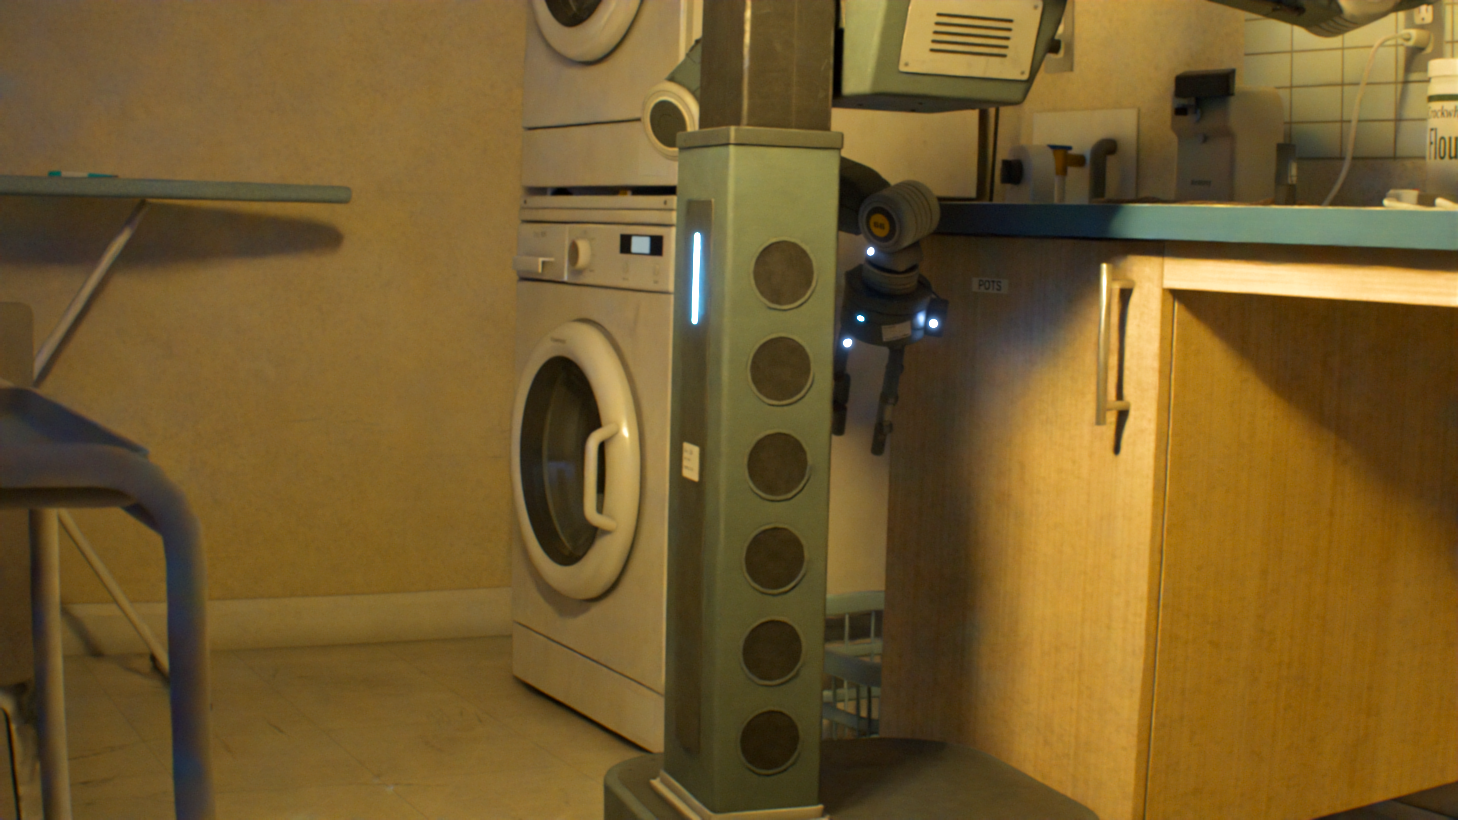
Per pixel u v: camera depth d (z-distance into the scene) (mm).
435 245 3730
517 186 3816
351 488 3656
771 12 1783
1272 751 2121
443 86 3723
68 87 3326
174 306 3456
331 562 3639
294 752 2853
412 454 3721
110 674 3237
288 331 3578
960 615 2290
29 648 2004
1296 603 2126
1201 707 2056
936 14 1771
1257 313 2070
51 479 896
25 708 2008
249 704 3122
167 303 3448
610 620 3061
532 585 3330
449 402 3759
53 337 3071
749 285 1771
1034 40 1817
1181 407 2017
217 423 3509
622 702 3029
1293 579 2121
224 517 3521
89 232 3362
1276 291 1852
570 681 3199
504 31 3785
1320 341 2125
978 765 2048
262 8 3519
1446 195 2029
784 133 1776
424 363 3728
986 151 3268
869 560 3092
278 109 3547
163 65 3422
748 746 1788
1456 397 2259
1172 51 2869
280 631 3574
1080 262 2111
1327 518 2146
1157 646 2019
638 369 2979
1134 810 2016
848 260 3047
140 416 3427
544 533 3215
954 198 3345
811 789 1815
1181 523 2025
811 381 1797
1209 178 2485
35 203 3304
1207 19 2803
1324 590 2150
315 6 3575
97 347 3379
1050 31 1821
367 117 3643
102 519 3393
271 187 3137
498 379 3812
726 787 1782
